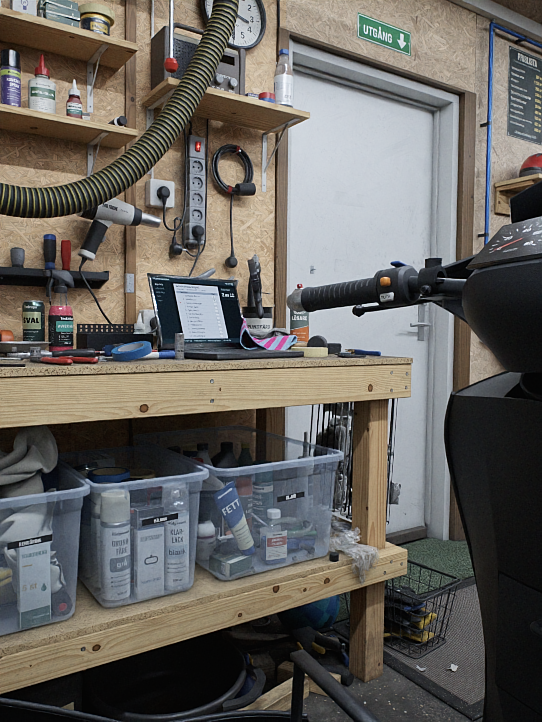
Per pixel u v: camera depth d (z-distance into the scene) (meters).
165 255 2.027
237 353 1.486
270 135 2.230
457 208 2.829
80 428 1.898
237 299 1.831
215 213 2.121
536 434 0.663
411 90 2.655
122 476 1.474
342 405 1.956
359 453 1.732
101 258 1.910
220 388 1.378
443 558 2.664
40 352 1.374
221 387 1.379
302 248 2.492
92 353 1.481
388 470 1.851
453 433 0.837
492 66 2.812
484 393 0.748
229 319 1.784
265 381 1.444
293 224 2.462
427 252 2.893
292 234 2.461
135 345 1.437
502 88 2.940
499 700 0.796
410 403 2.877
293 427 2.509
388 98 2.712
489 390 0.749
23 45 1.747
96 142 1.840
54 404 1.179
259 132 2.204
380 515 1.733
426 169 2.864
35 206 1.495
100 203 1.606
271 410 2.144
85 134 1.774
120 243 1.941
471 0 2.733
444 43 2.707
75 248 1.864
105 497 1.314
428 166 2.870
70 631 1.220
